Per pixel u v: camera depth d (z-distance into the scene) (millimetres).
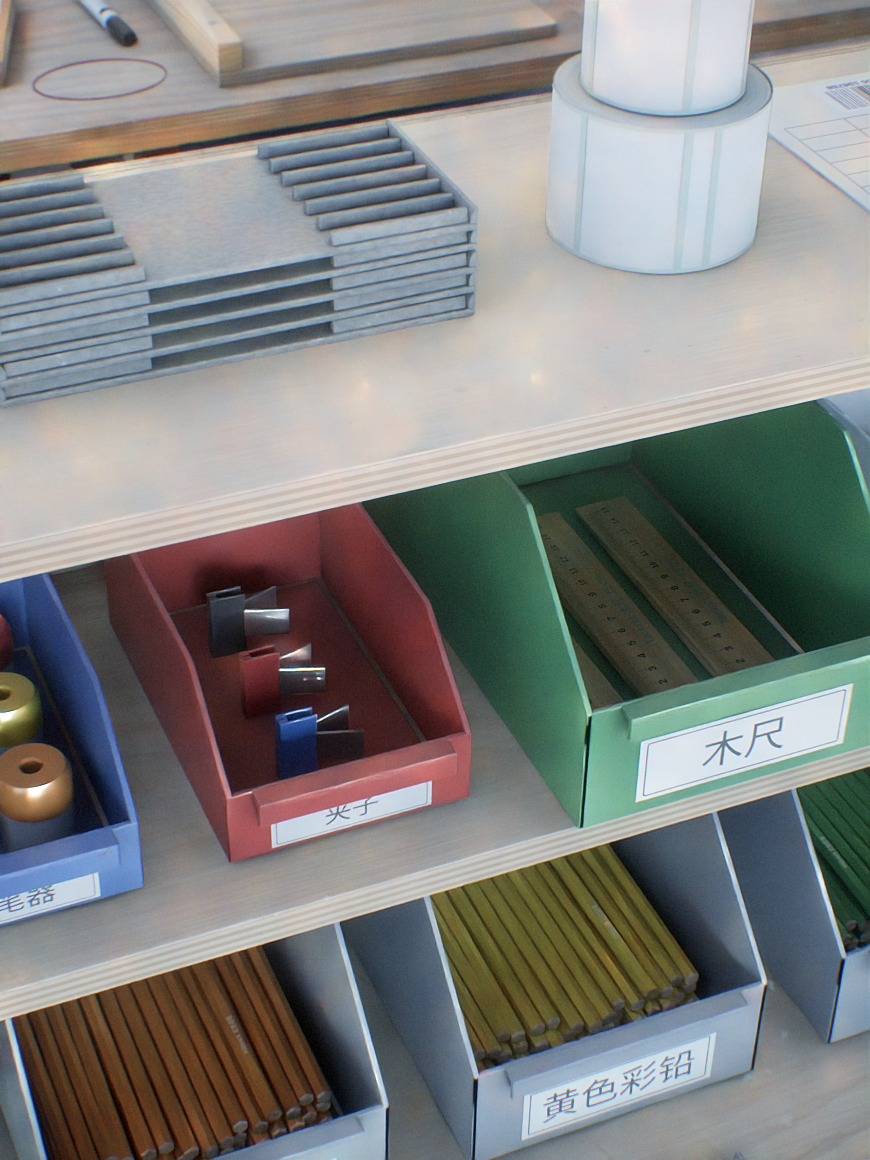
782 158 923
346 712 889
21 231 771
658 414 761
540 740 879
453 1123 981
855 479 884
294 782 831
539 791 887
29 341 738
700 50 793
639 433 763
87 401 751
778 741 881
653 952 1032
